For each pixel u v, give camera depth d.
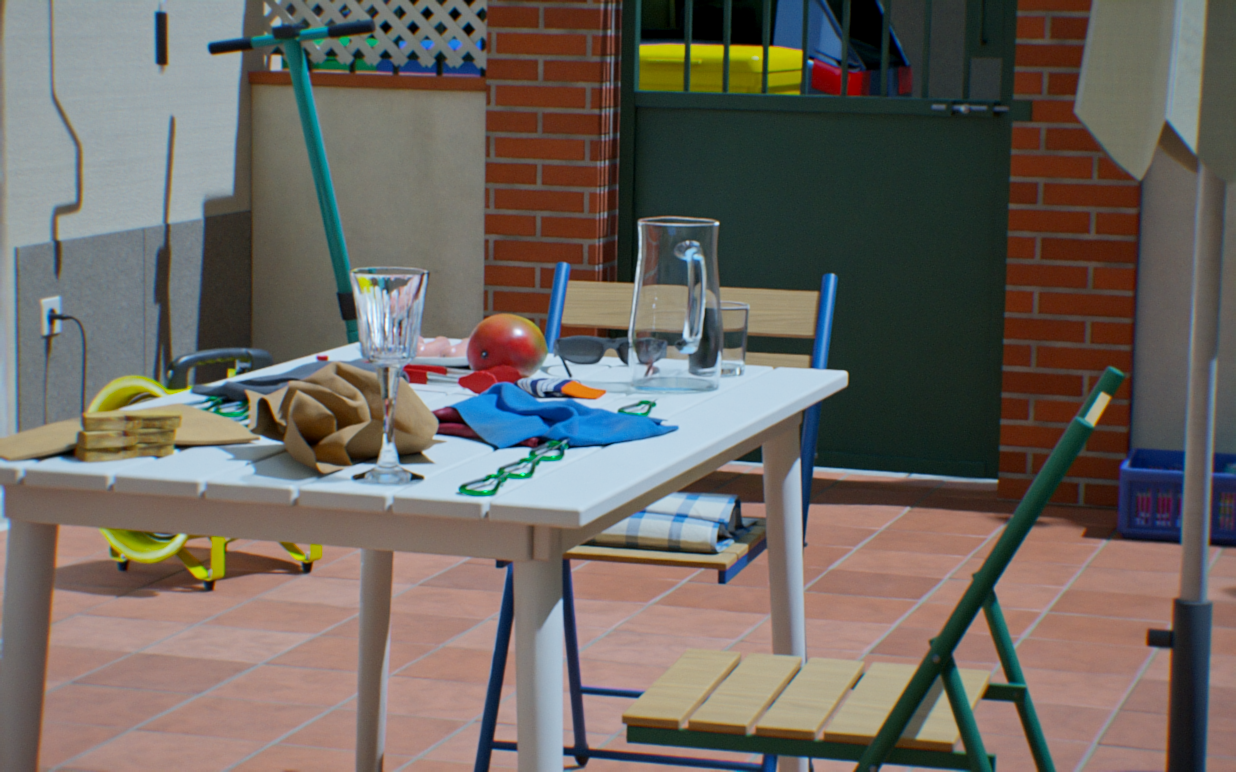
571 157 7.259
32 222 6.522
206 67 7.304
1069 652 5.445
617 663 5.281
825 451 7.294
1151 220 6.893
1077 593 5.978
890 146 7.150
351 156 7.492
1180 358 6.912
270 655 5.298
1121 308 6.890
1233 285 6.854
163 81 7.086
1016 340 6.975
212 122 7.353
